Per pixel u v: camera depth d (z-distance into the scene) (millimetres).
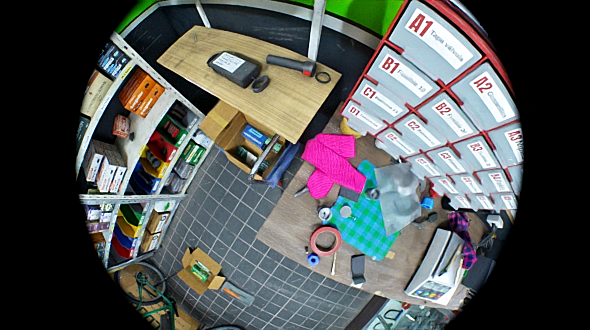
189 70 397
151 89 562
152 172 804
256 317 998
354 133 465
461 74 104
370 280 402
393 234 441
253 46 424
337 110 534
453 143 194
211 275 1080
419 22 93
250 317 991
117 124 486
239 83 357
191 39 441
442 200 467
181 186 1141
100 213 383
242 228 1224
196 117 947
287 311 1038
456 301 338
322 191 463
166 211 1076
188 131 955
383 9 181
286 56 415
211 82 386
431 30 91
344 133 505
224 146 980
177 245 1123
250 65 349
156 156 784
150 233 911
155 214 947
